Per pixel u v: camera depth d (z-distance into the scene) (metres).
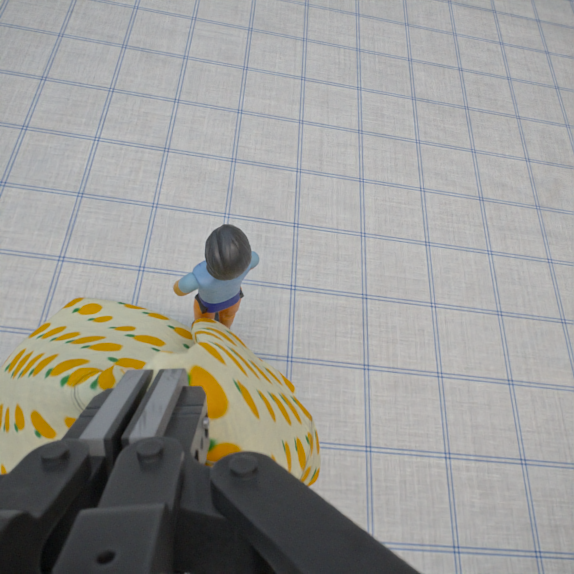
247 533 0.076
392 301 0.416
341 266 0.423
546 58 0.608
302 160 0.468
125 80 0.475
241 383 0.186
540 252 0.468
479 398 0.391
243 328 0.383
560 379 0.411
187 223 0.416
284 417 0.247
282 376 0.354
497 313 0.429
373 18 0.584
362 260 0.430
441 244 0.452
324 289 0.410
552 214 0.493
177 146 0.450
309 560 0.067
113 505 0.079
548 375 0.411
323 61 0.535
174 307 0.381
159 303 0.380
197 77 0.493
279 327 0.388
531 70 0.592
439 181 0.486
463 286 0.436
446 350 0.405
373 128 0.503
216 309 0.298
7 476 0.087
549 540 0.351
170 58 0.498
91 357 0.230
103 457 0.100
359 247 0.435
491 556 0.340
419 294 0.424
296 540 0.070
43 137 0.430
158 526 0.067
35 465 0.089
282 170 0.459
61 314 0.352
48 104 0.446
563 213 0.496
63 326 0.326
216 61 0.507
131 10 0.519
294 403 0.303
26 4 0.497
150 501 0.079
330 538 0.071
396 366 0.391
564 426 0.392
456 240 0.457
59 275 0.376
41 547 0.077
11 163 0.413
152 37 0.507
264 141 0.471
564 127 0.555
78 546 0.064
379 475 0.351
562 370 0.415
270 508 0.077
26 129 0.430
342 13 0.578
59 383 0.205
